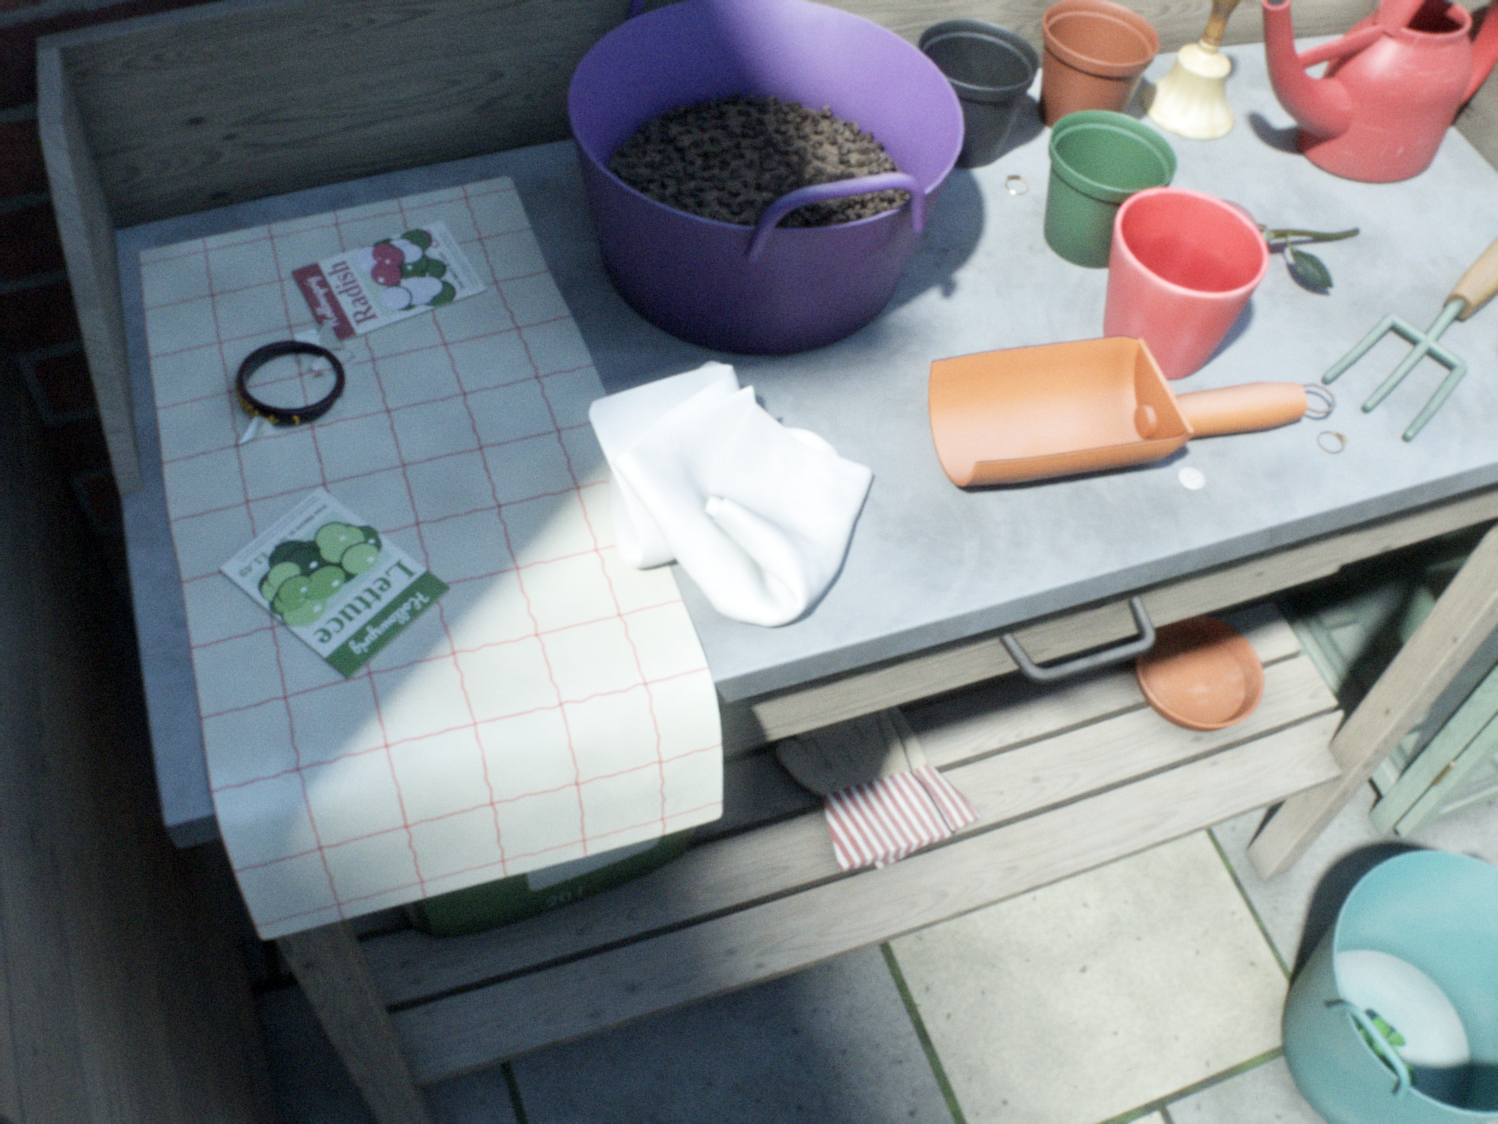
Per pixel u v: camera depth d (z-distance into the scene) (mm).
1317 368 1013
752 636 841
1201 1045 1609
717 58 1028
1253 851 1742
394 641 818
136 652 1364
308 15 933
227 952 1444
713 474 861
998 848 1452
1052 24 1122
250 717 781
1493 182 1175
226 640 810
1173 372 980
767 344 960
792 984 1625
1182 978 1658
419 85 1010
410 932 1353
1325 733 1561
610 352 966
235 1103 1237
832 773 1463
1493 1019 1579
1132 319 952
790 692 906
